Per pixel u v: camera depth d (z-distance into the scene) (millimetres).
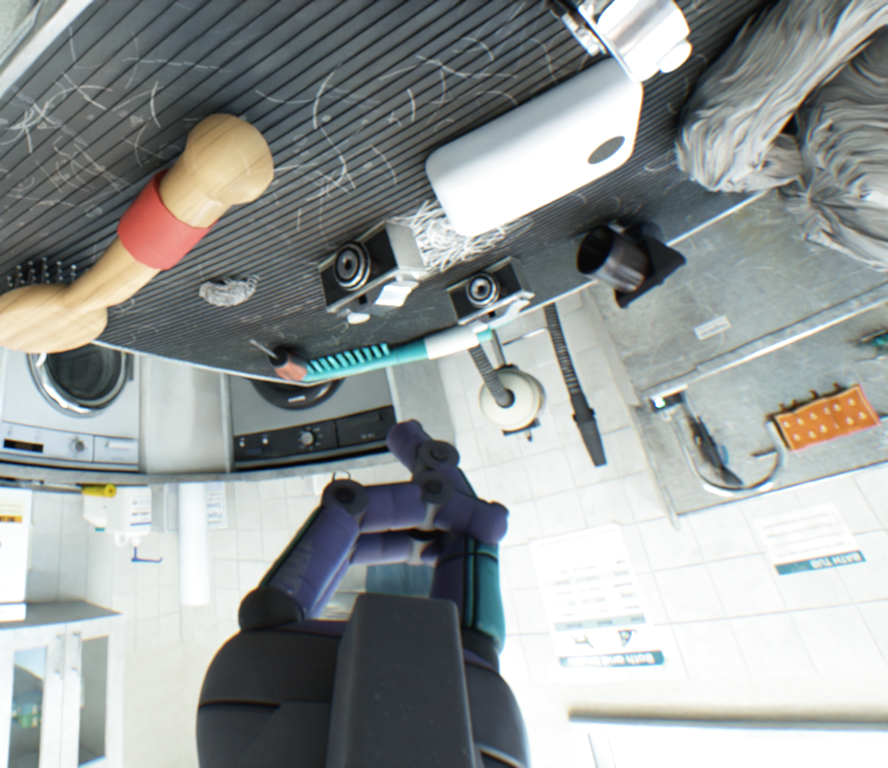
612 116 125
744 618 428
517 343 1340
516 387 957
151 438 1544
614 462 882
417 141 170
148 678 1314
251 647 52
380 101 154
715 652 430
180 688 1345
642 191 209
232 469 1427
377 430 1157
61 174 185
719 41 121
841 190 96
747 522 534
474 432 1288
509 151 147
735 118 117
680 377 584
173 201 152
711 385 760
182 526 1455
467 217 172
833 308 398
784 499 494
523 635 770
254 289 264
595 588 717
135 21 131
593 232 238
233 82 148
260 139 148
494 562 61
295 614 58
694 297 631
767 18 101
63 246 232
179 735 1180
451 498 75
